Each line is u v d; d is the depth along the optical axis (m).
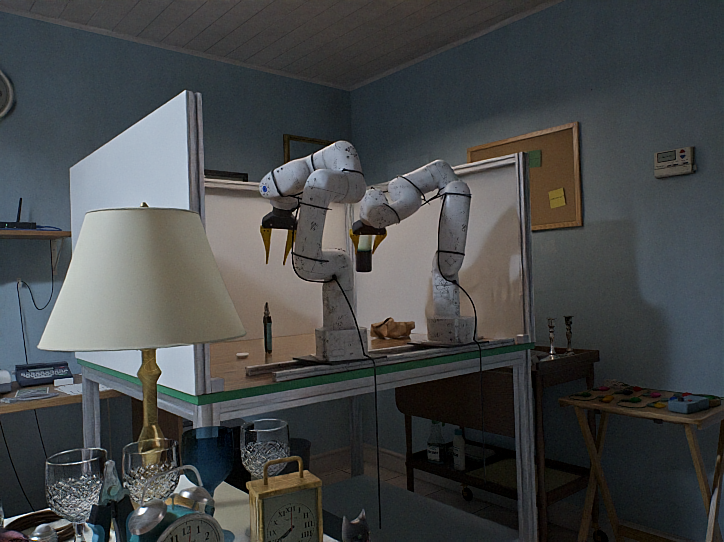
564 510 2.565
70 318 0.831
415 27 2.798
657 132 2.246
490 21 2.760
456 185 1.693
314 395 1.418
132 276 0.841
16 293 2.461
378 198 1.781
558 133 2.554
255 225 2.400
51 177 2.559
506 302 2.040
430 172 1.784
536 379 2.149
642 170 2.292
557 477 2.394
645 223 2.288
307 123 3.440
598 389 2.203
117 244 0.854
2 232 2.224
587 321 2.480
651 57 2.258
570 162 2.513
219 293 0.927
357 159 1.515
